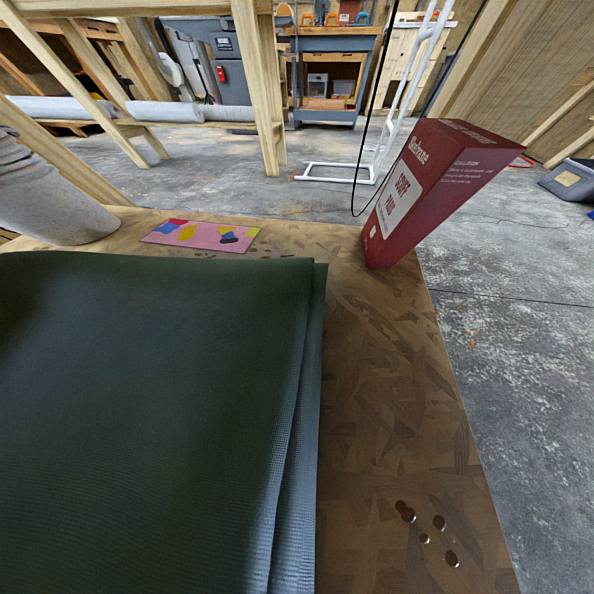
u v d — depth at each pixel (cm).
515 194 104.8
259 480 12.5
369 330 25.4
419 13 198.0
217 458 13.2
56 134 183.8
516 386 41.2
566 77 17.6
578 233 80.0
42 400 17.1
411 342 24.3
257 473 12.7
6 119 32.2
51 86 180.5
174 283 24.2
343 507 15.2
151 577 10.3
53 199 30.2
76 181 42.5
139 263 27.8
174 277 24.9
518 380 42.0
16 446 14.7
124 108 111.5
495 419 37.3
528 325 51.1
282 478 13.1
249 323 19.4
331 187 109.7
